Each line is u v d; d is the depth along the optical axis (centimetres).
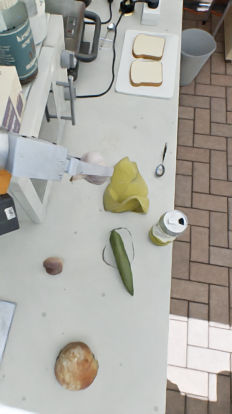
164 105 75.9
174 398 115.3
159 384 53.3
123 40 84.7
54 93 55.3
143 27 86.4
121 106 76.2
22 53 39.8
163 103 76.1
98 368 54.6
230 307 127.1
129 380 53.7
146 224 64.4
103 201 66.2
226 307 126.8
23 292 60.0
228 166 151.7
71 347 52.2
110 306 58.5
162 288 59.4
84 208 66.3
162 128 73.3
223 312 126.1
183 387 116.6
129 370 54.3
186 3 192.2
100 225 64.7
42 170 26.8
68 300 59.2
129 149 71.5
